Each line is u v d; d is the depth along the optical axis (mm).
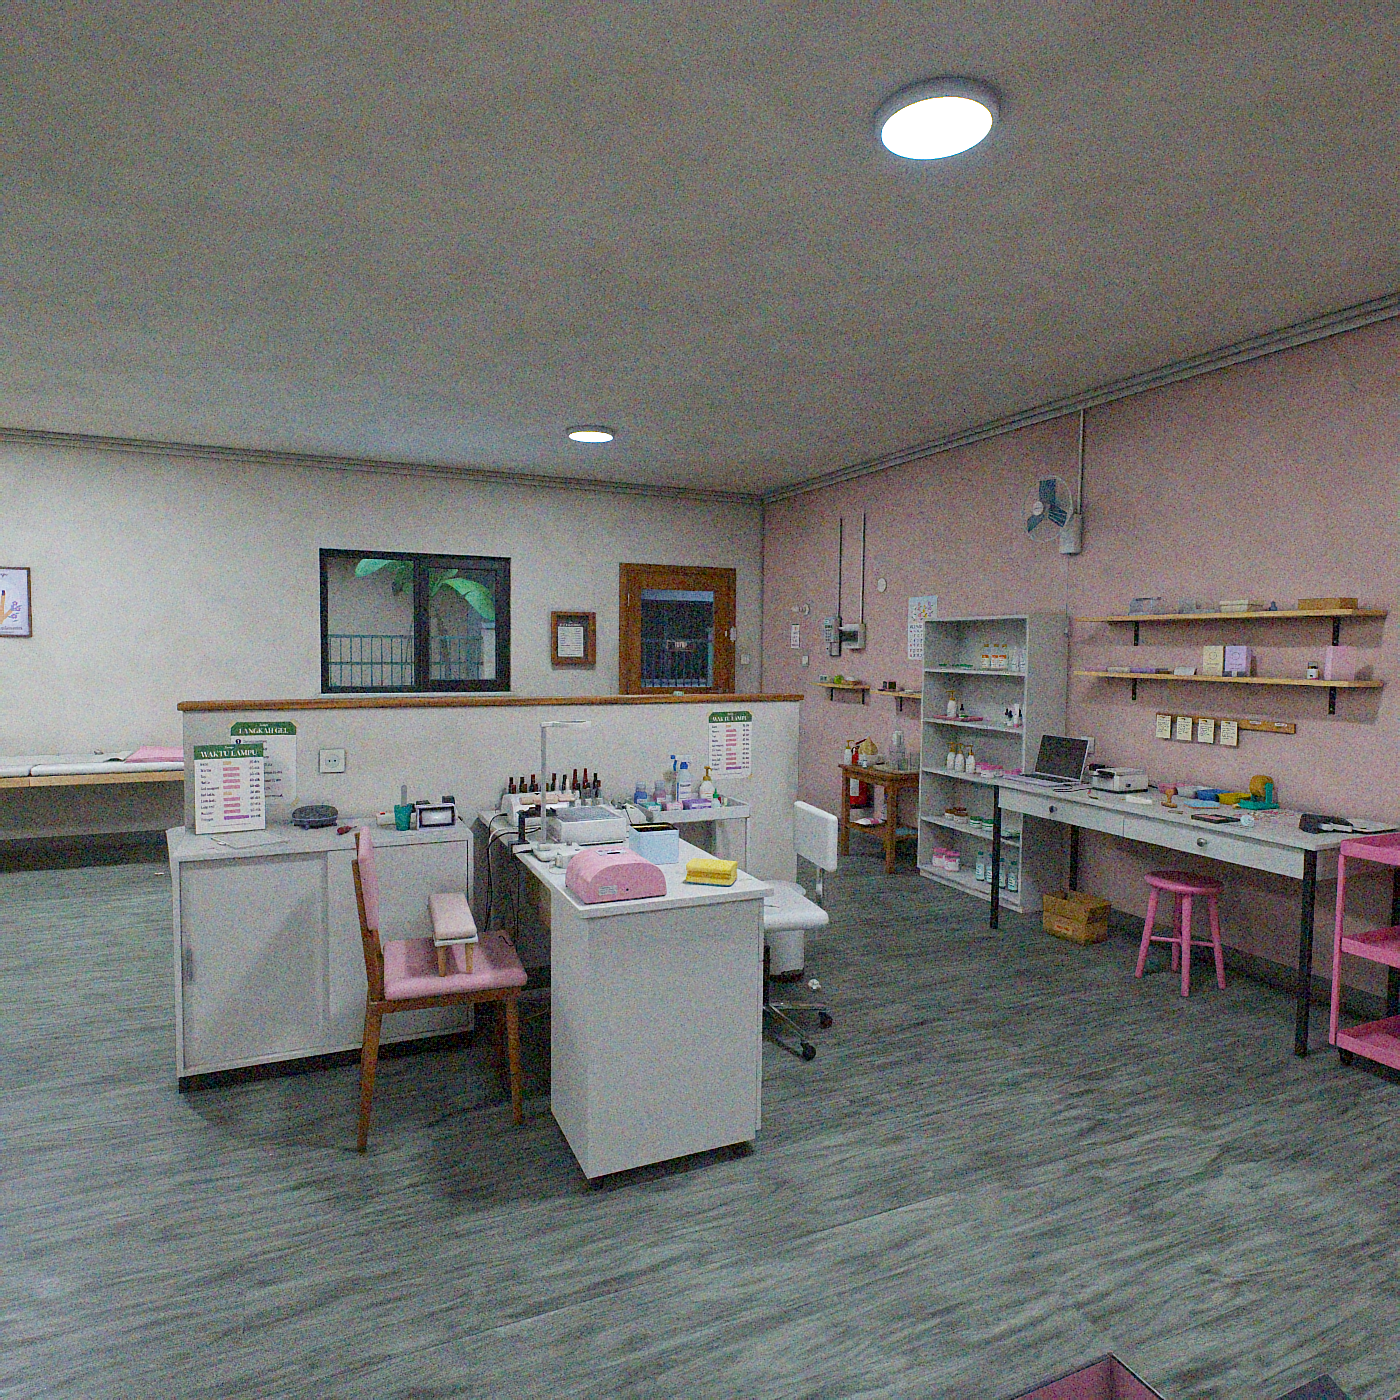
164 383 4658
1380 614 3382
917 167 2483
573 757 3660
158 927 4409
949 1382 1729
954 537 5646
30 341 4022
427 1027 3059
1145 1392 1421
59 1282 1971
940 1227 2191
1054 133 2313
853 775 5977
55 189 2658
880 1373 1748
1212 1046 3211
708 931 2390
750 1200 2289
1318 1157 2513
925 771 5549
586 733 3676
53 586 5879
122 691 6069
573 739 3655
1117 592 4522
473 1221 2194
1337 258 3028
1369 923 3470
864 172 2513
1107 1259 2083
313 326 3790
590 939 2256
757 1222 2202
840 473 6737
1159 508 4295
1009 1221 2217
